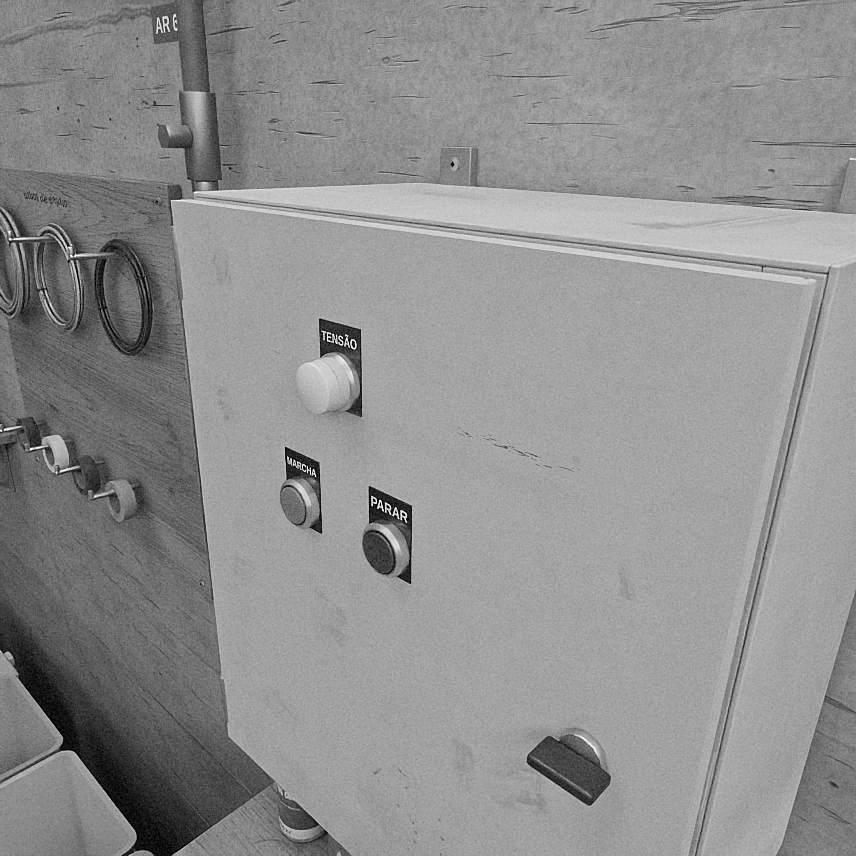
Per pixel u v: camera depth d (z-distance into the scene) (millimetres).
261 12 656
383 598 383
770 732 343
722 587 245
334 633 426
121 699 1509
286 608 459
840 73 368
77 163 993
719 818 308
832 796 475
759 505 232
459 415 309
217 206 394
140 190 855
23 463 1548
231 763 1182
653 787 289
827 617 374
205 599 1081
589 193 481
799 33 376
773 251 236
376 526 358
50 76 980
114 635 1428
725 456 232
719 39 402
